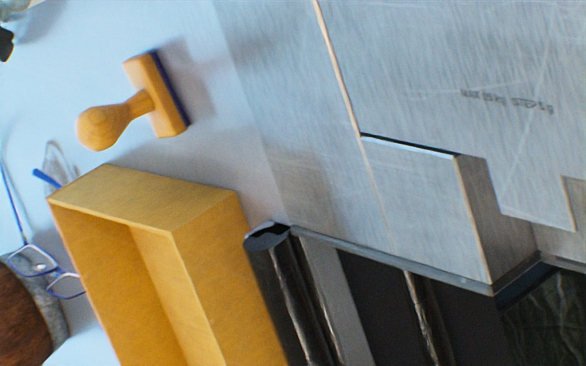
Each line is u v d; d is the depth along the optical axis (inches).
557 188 30.21
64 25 45.79
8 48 49.07
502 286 34.12
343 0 32.82
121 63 43.96
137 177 46.20
